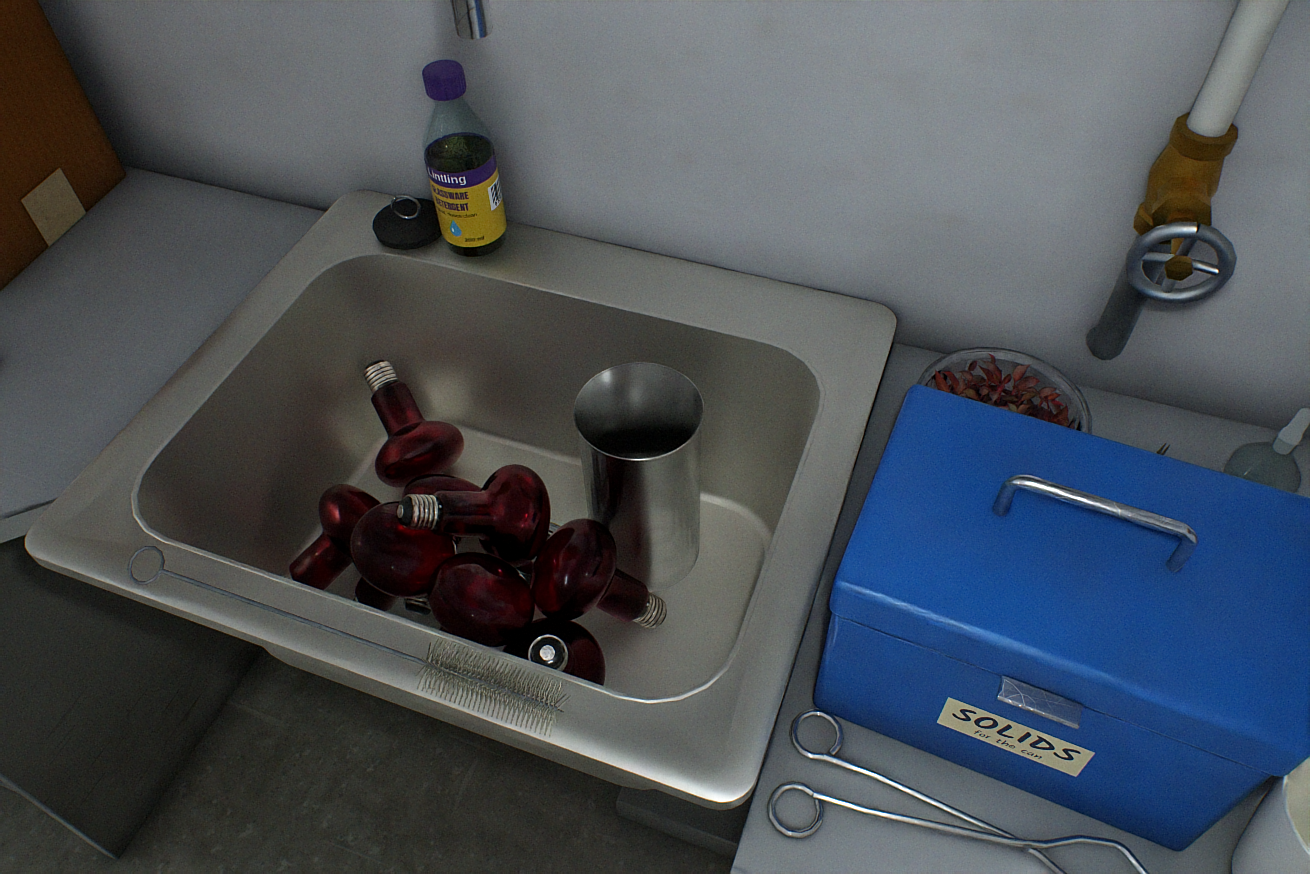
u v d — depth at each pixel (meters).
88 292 0.808
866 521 0.478
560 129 0.732
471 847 1.223
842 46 0.608
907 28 0.585
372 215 0.829
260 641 0.575
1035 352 0.726
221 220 0.866
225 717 1.342
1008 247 0.670
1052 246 0.657
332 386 0.833
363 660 0.558
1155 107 0.568
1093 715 0.446
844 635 0.488
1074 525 0.473
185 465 0.695
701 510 0.854
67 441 0.703
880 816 0.515
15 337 0.775
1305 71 0.527
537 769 1.285
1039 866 0.501
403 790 1.271
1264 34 0.489
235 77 0.811
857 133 0.647
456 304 0.814
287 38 0.761
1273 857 0.436
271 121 0.834
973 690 0.474
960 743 0.516
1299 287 0.617
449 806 1.256
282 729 1.329
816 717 0.555
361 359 0.857
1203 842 0.506
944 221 0.673
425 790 1.270
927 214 0.673
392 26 0.717
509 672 0.534
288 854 1.223
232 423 0.731
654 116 0.694
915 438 0.511
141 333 0.774
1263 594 0.446
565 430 0.873
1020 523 0.475
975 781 0.530
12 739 1.016
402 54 0.733
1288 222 0.589
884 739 0.546
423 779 1.280
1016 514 0.478
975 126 0.615
